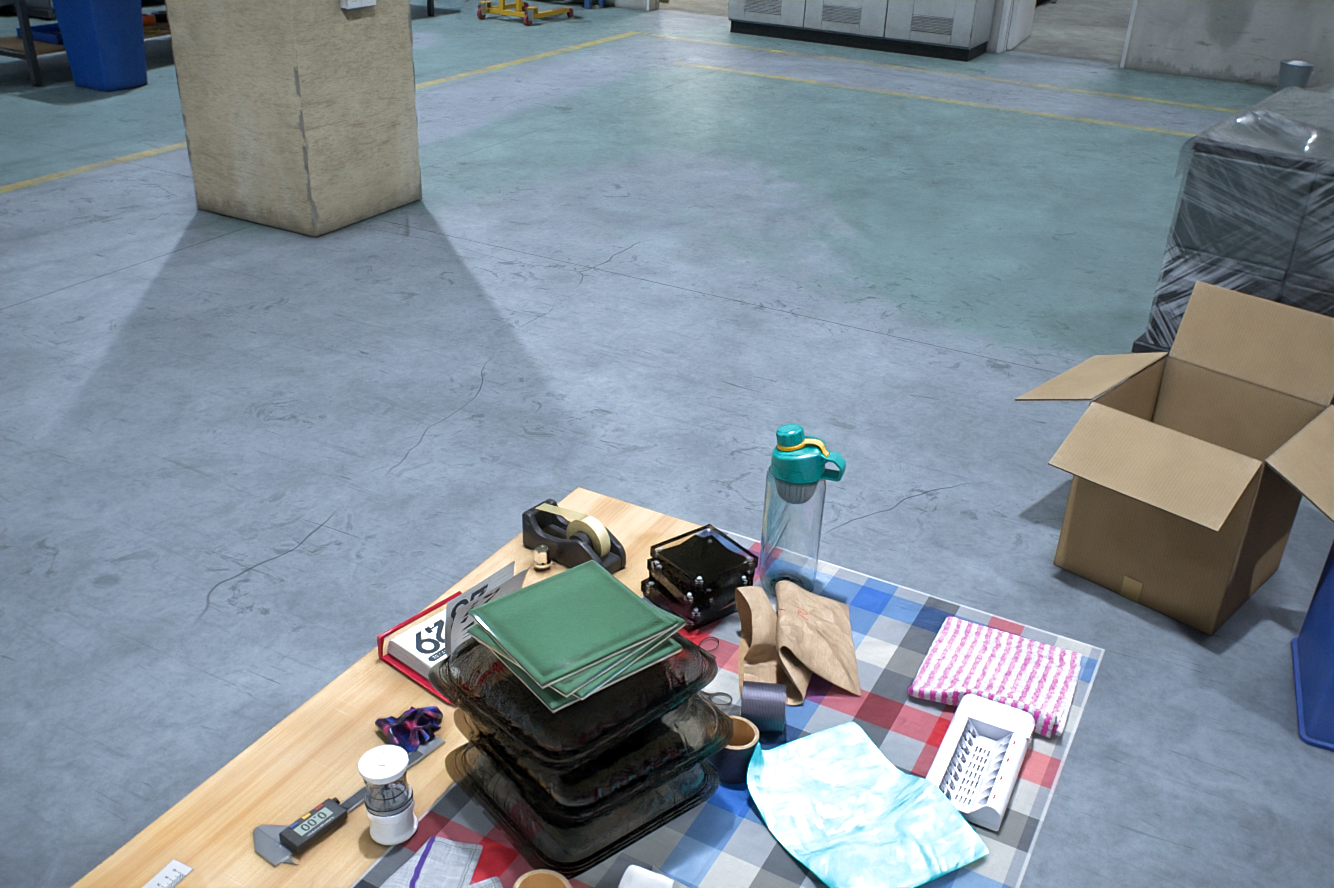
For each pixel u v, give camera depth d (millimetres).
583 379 3994
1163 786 2393
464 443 3562
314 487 3301
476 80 8251
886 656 1514
